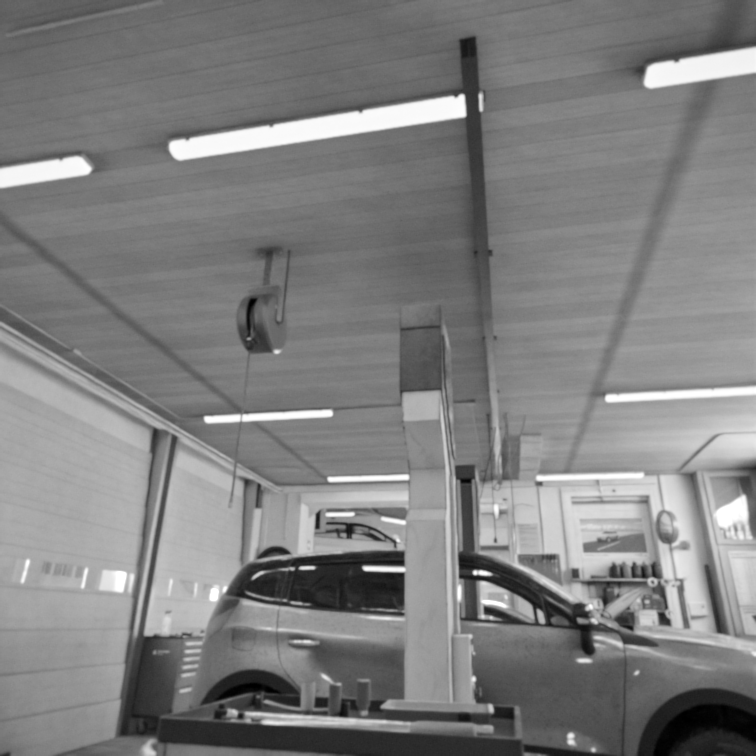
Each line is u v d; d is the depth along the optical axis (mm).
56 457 5532
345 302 4418
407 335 3022
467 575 4920
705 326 4649
